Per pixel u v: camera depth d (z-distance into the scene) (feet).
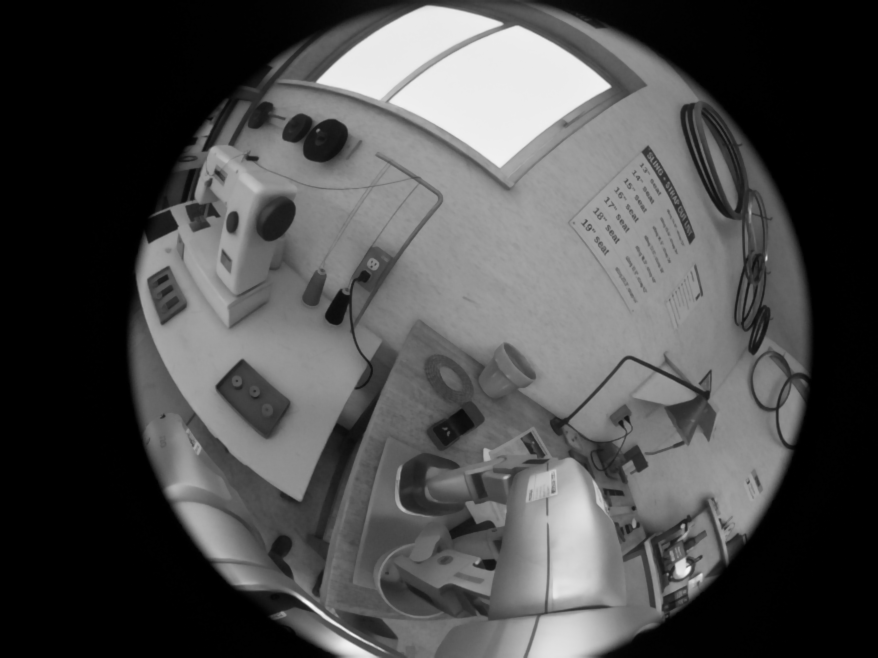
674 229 1.545
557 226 1.723
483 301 2.102
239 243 0.674
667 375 1.632
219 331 0.807
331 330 1.784
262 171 0.630
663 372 1.693
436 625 1.124
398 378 1.398
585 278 1.961
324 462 2.683
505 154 1.735
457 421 1.366
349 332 1.952
